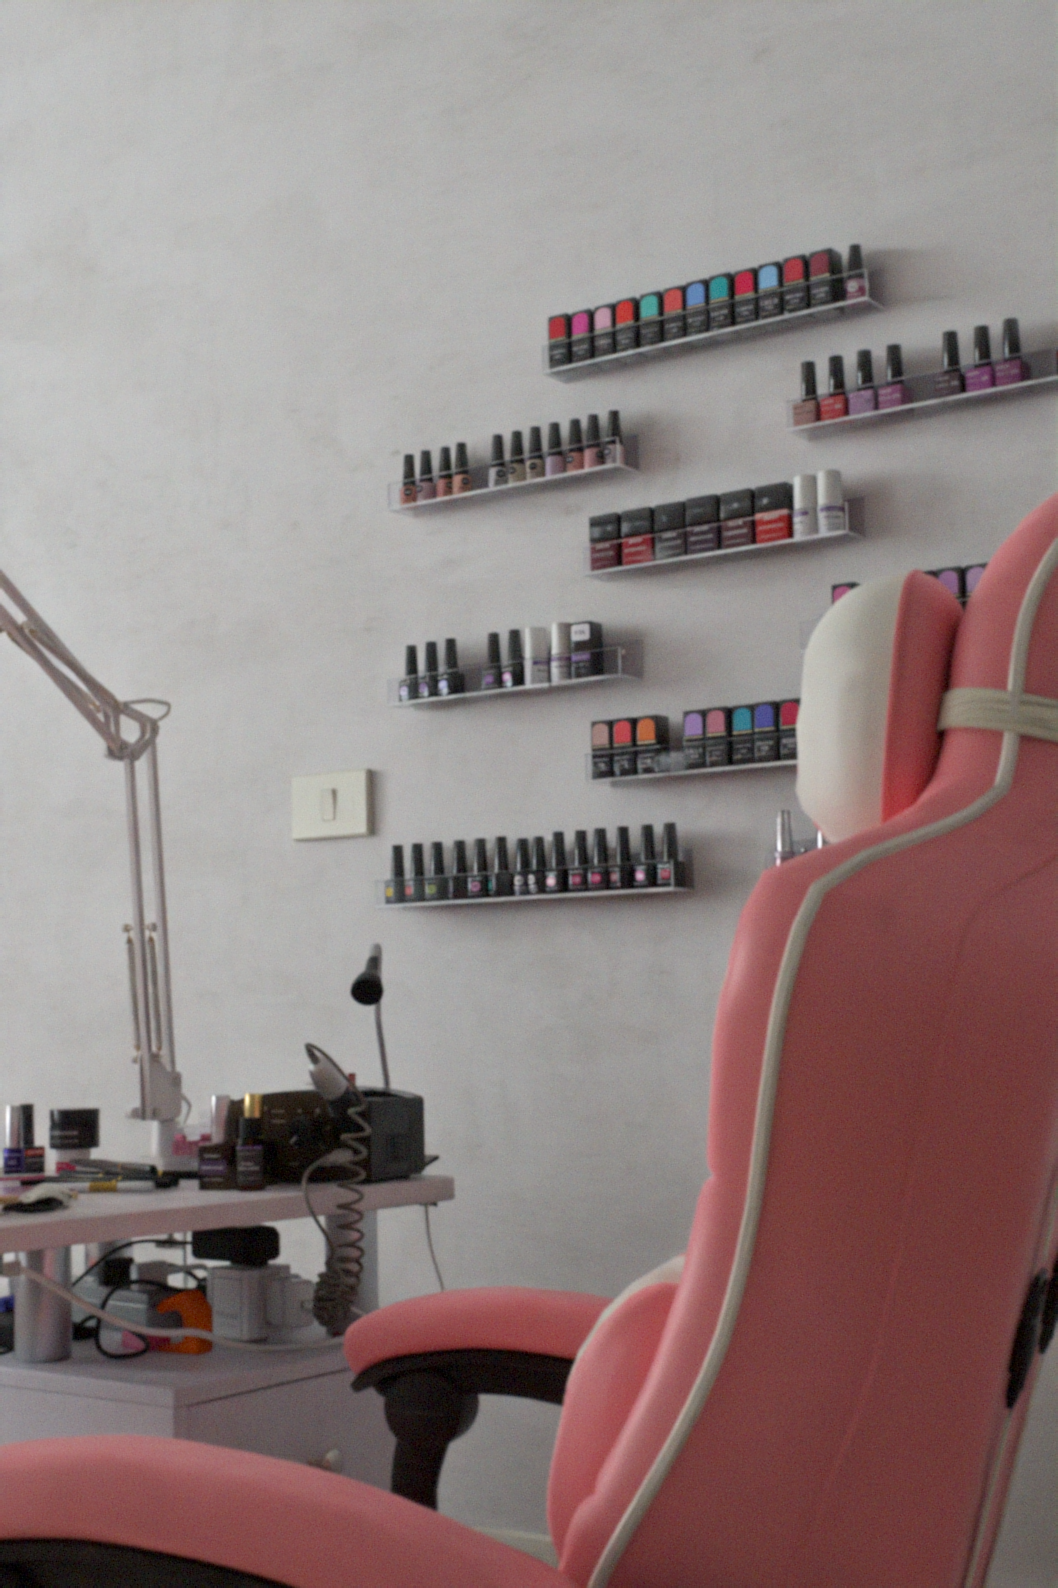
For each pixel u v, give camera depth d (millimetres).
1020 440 1987
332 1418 1824
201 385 2613
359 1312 1836
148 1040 2123
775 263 2111
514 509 2322
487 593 2334
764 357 2153
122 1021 2610
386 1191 1860
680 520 2154
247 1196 1774
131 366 2688
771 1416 949
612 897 2211
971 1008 932
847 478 2089
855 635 1050
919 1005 919
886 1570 966
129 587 2660
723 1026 937
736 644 2148
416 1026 2347
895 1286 961
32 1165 2086
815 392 2084
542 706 2280
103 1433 1714
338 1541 917
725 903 2133
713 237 2199
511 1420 2235
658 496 2215
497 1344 1469
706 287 2156
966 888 947
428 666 2335
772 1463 950
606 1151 2192
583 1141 2209
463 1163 2296
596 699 2241
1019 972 944
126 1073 2600
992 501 1998
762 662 2129
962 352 2027
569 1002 2232
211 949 2533
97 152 2755
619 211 2270
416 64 2451
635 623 2220
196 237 2638
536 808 2275
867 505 2074
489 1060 2286
